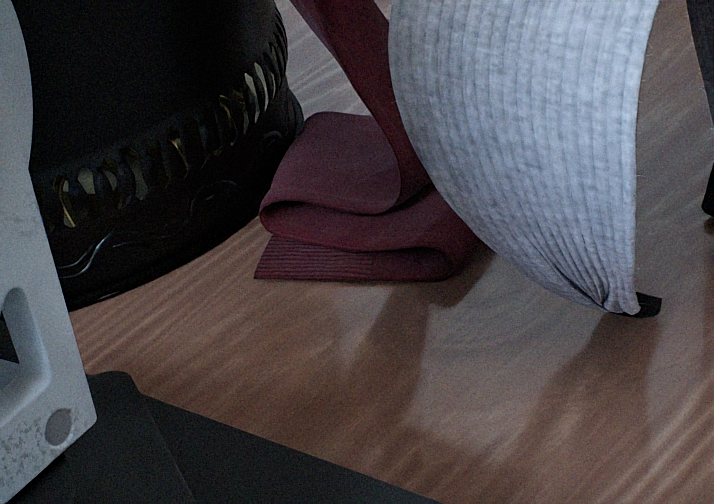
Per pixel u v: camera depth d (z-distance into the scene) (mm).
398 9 397
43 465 256
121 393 375
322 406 435
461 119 393
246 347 466
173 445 370
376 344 456
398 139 495
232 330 475
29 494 254
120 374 382
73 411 260
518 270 433
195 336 475
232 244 518
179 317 486
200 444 369
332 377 446
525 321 454
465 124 393
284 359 457
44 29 459
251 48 524
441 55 391
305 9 490
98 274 499
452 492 396
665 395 415
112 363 470
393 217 506
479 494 394
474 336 451
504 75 379
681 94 555
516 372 434
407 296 475
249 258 509
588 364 431
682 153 520
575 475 394
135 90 482
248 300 487
